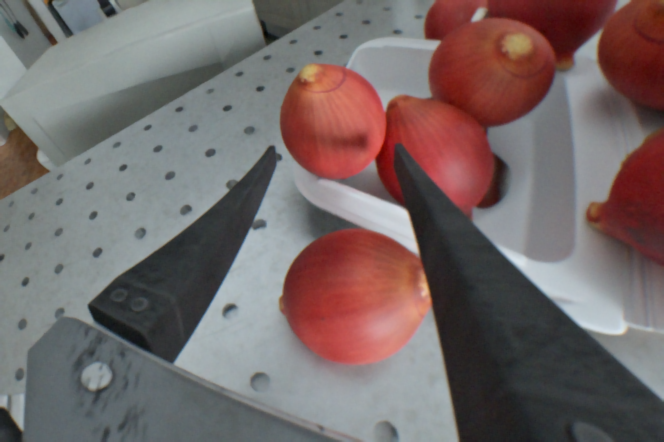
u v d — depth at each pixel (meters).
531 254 0.067
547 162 0.078
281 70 0.318
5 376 0.195
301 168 0.172
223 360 0.140
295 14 1.237
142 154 0.345
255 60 0.363
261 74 0.334
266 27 1.724
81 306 0.224
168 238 0.237
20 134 2.722
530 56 0.066
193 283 0.066
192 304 0.066
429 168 0.100
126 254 0.246
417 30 0.226
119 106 0.696
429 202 0.056
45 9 2.730
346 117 0.121
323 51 0.298
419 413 0.066
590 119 0.061
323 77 0.129
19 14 1.617
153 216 0.265
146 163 0.329
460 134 0.090
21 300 0.261
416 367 0.079
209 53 0.510
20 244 0.333
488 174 0.083
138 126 0.395
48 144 0.913
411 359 0.083
